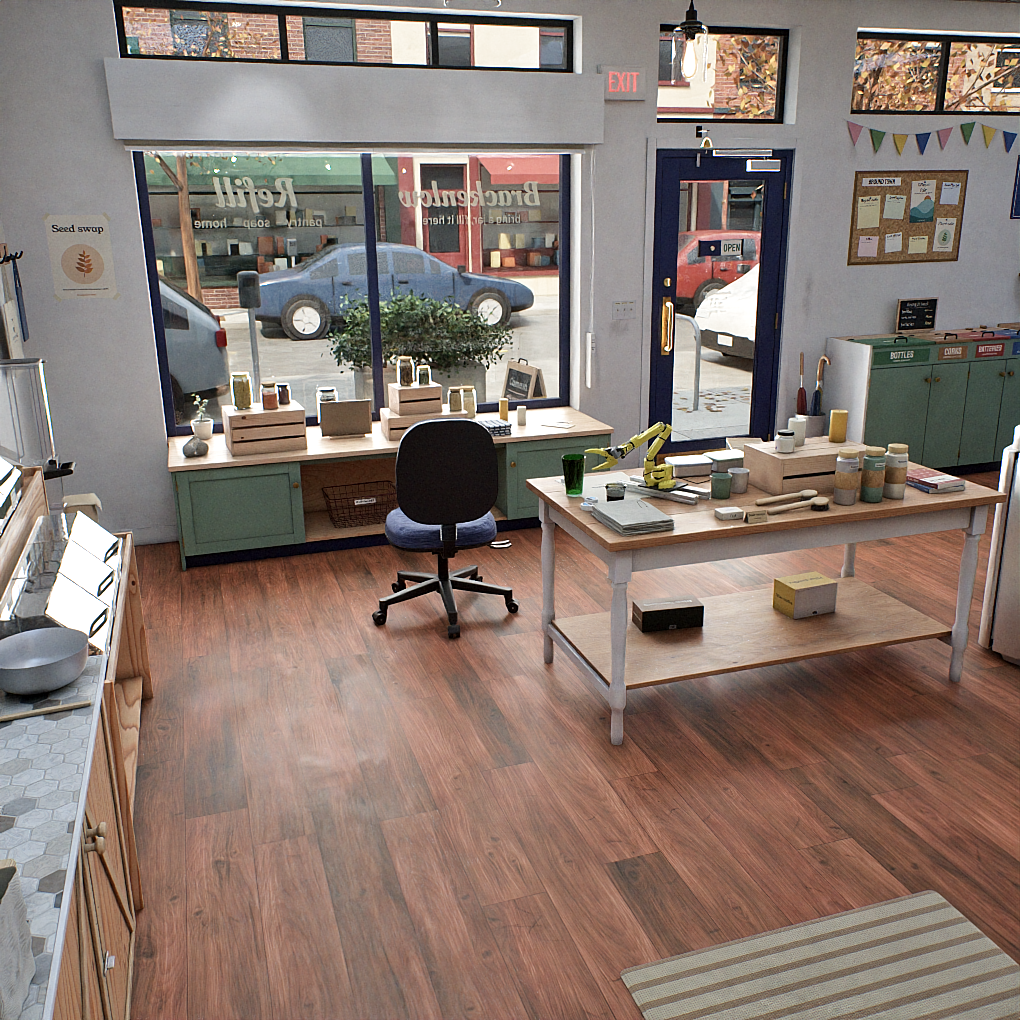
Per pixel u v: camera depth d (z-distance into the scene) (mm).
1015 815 3067
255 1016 2342
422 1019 2325
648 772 3315
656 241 6148
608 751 3446
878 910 2651
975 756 3392
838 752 3424
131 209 5183
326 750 3478
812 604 4041
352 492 5795
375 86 5287
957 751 3424
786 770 3318
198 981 2451
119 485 5538
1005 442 6857
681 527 3339
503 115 5539
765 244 6395
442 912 2672
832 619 4021
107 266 5220
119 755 2570
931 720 3629
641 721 3643
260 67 5090
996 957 2486
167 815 3121
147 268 5434
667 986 2402
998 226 6924
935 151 6603
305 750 3480
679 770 3325
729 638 3856
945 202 6728
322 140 5277
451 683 3954
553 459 5730
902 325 6807
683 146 6024
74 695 2214
